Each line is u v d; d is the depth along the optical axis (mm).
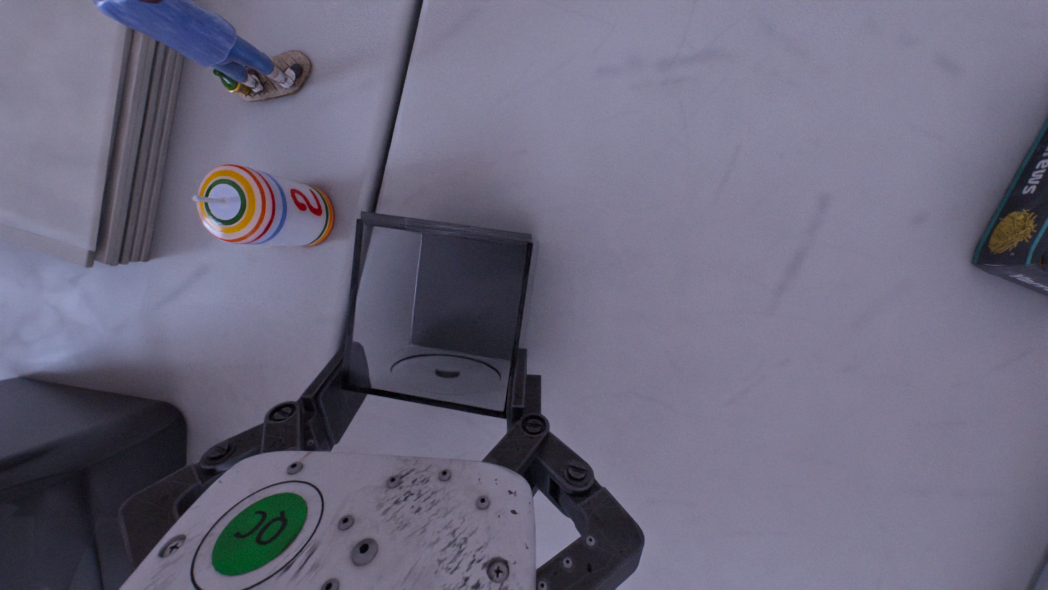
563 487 119
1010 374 201
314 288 237
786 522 220
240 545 88
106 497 209
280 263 238
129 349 255
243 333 246
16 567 174
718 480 222
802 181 203
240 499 100
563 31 208
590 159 213
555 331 224
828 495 216
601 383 224
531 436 128
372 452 244
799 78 198
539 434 129
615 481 229
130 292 251
